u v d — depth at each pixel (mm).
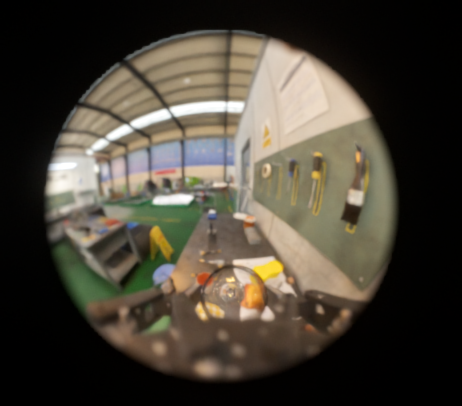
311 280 272
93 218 888
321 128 216
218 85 4322
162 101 4970
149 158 11585
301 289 310
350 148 121
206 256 618
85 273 521
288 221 516
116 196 7014
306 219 368
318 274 247
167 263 1364
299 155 384
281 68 217
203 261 567
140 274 1021
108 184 12893
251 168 1347
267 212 861
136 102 4174
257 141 1005
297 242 433
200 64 2367
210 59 2034
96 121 3366
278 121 513
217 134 10372
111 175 12265
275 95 427
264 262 546
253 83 701
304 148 337
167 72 2459
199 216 3522
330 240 223
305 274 321
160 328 141
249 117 1166
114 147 9970
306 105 231
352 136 100
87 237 495
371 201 83
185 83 3885
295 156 417
